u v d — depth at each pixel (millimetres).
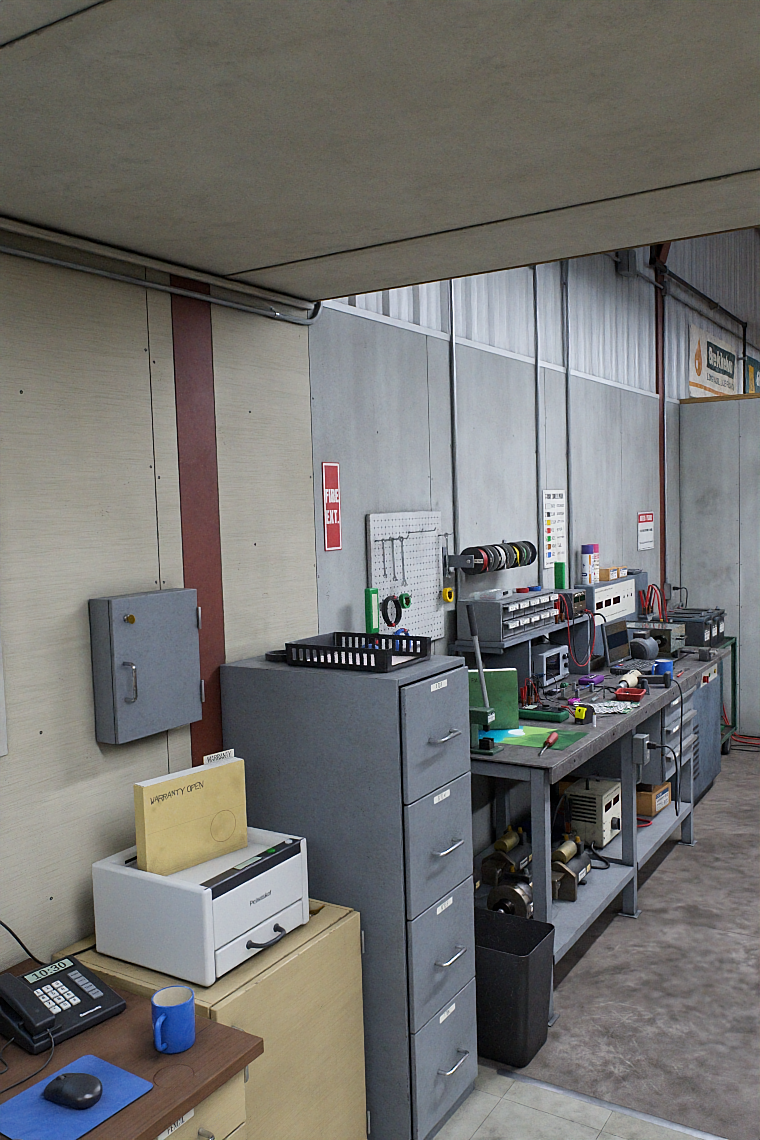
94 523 2386
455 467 3998
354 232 2350
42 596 2256
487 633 3892
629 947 3765
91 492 2377
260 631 2946
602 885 3831
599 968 3601
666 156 1887
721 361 8070
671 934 3863
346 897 2601
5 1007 1907
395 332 3602
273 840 2415
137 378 2502
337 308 3268
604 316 5655
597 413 5519
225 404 2795
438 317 3924
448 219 2265
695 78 1538
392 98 1580
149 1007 1991
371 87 1535
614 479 5793
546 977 3076
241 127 1681
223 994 2075
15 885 2204
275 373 2991
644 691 4112
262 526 2947
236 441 2838
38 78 1469
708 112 1676
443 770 2651
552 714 3739
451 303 3948
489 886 3855
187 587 2670
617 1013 3284
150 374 2542
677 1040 3110
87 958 2261
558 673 4541
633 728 3992
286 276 2778
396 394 3614
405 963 2523
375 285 2925
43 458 2253
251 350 2891
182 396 2643
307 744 2631
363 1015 2602
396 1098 2566
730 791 5696
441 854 2585
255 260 2588
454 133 1737
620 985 3471
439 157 1856
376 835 2533
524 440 4638
